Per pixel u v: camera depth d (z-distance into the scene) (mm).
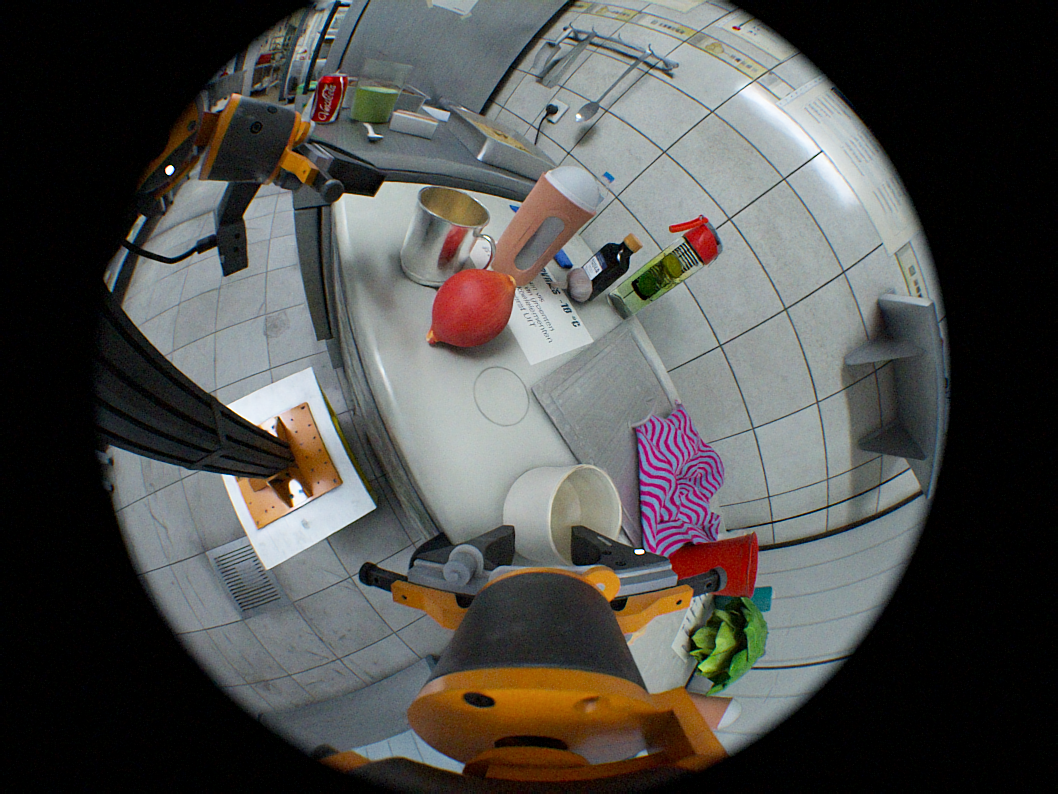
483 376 238
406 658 498
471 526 173
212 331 516
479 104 613
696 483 375
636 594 71
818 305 257
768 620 196
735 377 469
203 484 343
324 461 390
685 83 221
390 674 417
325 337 593
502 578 68
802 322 301
